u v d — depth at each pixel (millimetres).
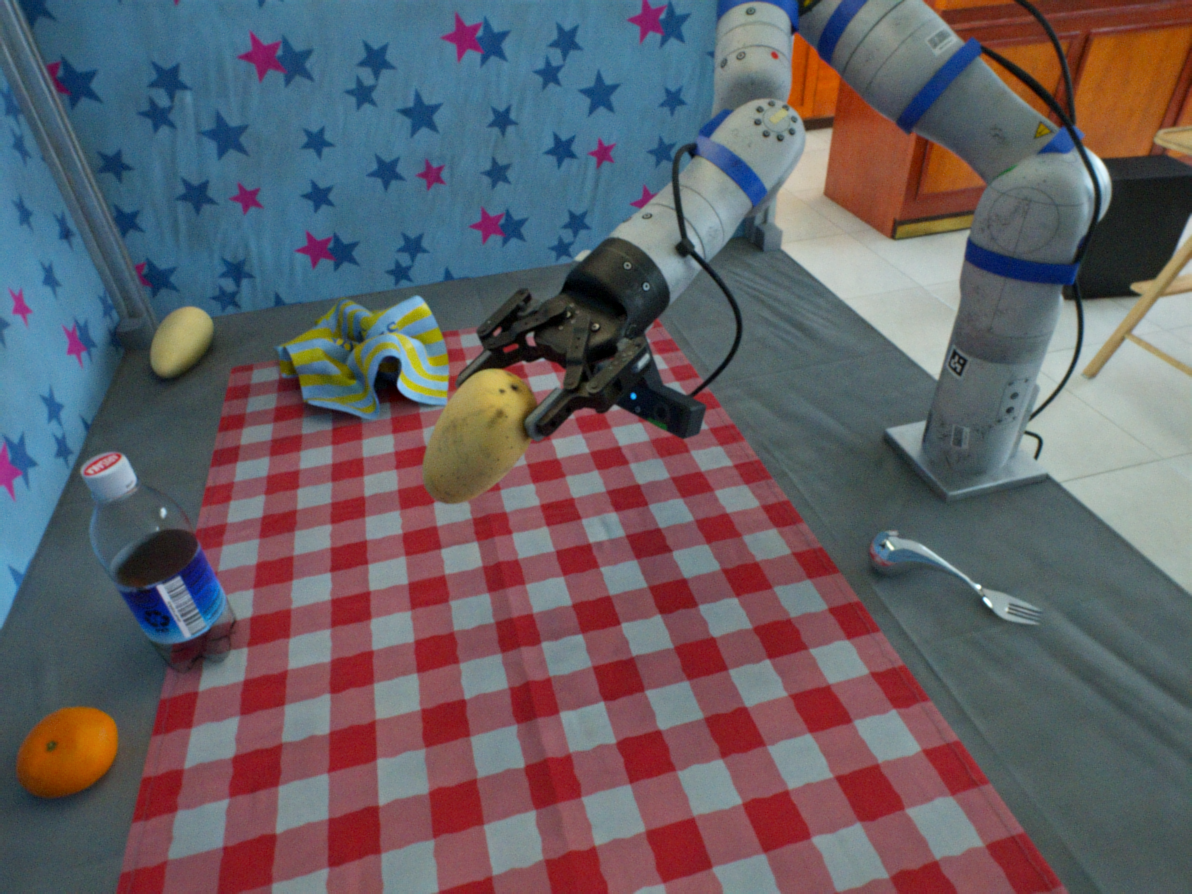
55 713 619
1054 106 675
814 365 1071
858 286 3167
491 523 842
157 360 1083
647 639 709
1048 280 700
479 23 1124
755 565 776
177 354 1094
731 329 1162
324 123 1149
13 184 953
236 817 592
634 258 585
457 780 608
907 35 705
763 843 559
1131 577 743
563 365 588
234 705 673
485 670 690
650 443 945
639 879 543
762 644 699
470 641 717
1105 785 583
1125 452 2249
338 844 572
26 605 779
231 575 798
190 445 987
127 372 1142
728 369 1073
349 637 727
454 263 1328
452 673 689
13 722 670
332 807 595
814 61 4616
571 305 603
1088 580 742
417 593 767
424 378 1068
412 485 902
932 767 599
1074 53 3174
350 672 695
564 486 888
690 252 592
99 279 1154
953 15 2953
